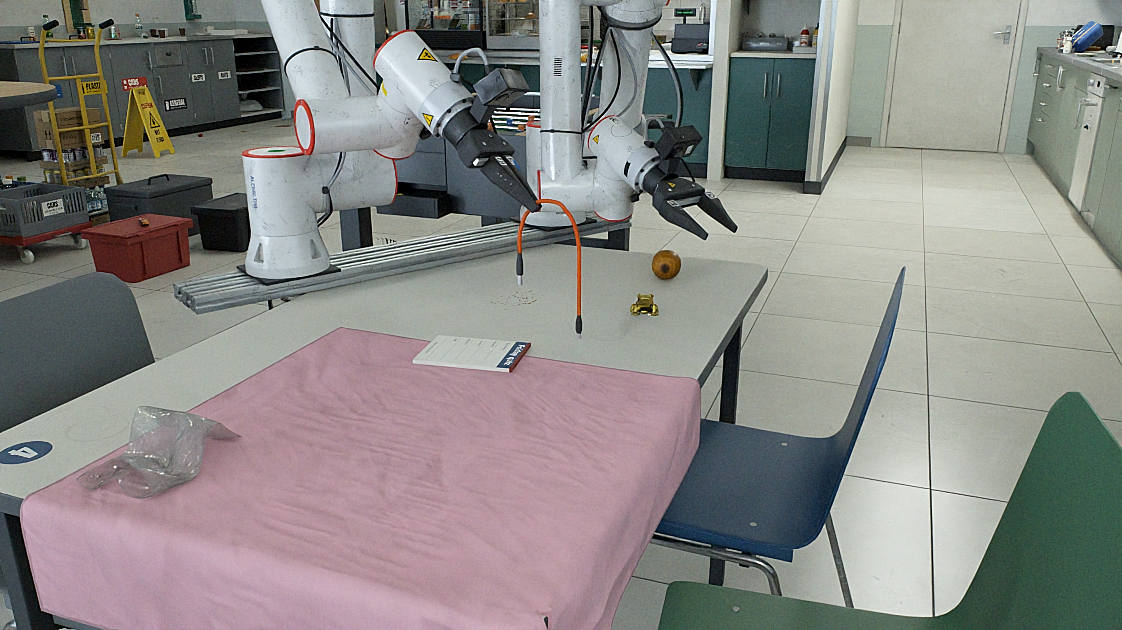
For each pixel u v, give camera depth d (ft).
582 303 5.084
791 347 11.162
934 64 25.946
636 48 5.607
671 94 21.727
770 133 21.319
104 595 3.008
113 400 3.833
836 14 18.984
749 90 21.188
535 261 5.926
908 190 20.728
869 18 26.174
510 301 5.120
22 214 14.465
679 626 3.889
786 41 21.557
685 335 4.587
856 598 6.419
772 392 9.861
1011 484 7.951
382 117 4.271
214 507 3.006
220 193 20.471
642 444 3.409
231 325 11.953
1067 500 3.156
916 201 19.549
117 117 27.009
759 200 19.667
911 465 8.283
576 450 3.391
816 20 21.701
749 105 21.294
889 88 26.527
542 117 5.404
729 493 4.995
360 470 3.246
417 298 5.175
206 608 2.835
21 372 4.384
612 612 2.943
